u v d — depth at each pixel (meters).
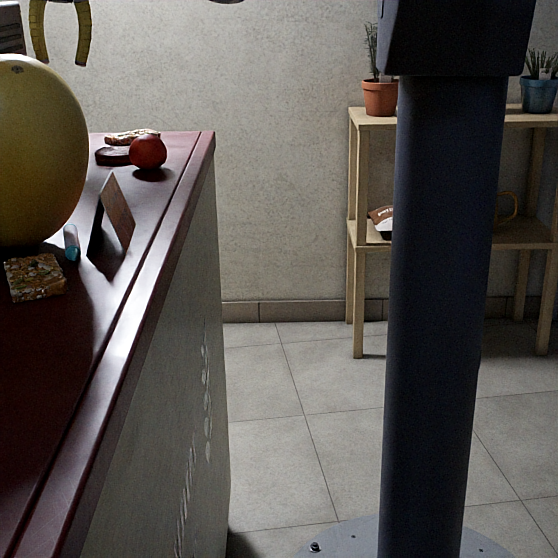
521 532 1.660
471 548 1.427
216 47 2.309
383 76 2.154
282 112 2.390
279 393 2.227
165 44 2.305
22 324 0.616
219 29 2.288
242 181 2.480
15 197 0.676
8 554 0.373
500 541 1.636
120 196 0.827
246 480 1.849
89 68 2.333
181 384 0.875
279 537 1.660
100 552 0.476
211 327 1.268
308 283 2.629
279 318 2.670
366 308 2.655
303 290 2.640
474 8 0.848
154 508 0.677
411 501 1.229
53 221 0.733
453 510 1.243
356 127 2.148
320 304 2.649
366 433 2.026
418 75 0.928
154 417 0.686
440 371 1.122
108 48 2.309
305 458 1.927
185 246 0.936
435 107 0.974
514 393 2.202
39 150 0.656
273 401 2.186
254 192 2.496
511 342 2.502
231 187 2.488
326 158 2.450
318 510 1.741
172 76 2.344
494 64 0.898
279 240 2.564
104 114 2.391
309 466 1.896
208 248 1.240
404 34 0.884
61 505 0.405
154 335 0.694
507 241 2.274
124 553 0.547
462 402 1.156
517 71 0.900
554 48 2.313
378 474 1.861
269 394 2.223
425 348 1.112
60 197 0.707
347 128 2.411
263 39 2.300
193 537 0.963
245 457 1.936
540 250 2.582
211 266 1.289
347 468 1.885
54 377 0.534
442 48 0.891
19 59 0.658
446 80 0.955
